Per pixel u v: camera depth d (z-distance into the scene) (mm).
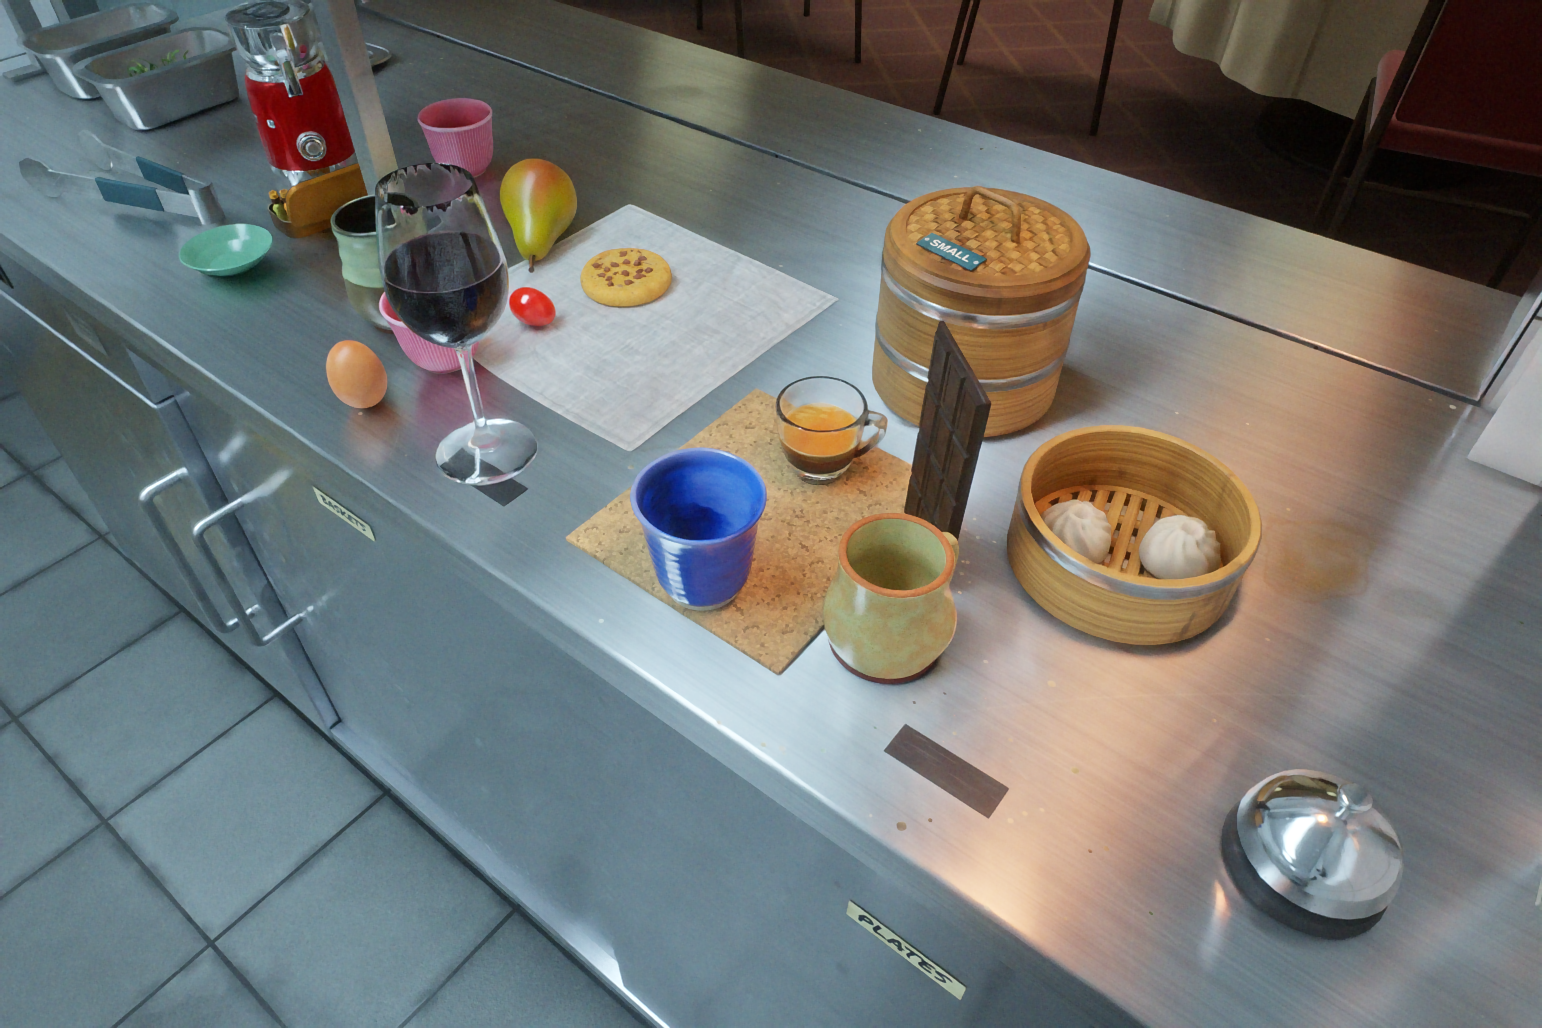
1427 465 771
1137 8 3679
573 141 1167
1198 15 2521
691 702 617
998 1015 599
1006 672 633
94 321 1001
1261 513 734
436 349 818
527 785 1026
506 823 1175
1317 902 500
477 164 1087
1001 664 637
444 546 723
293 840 1534
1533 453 737
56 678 1747
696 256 984
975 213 757
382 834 1541
